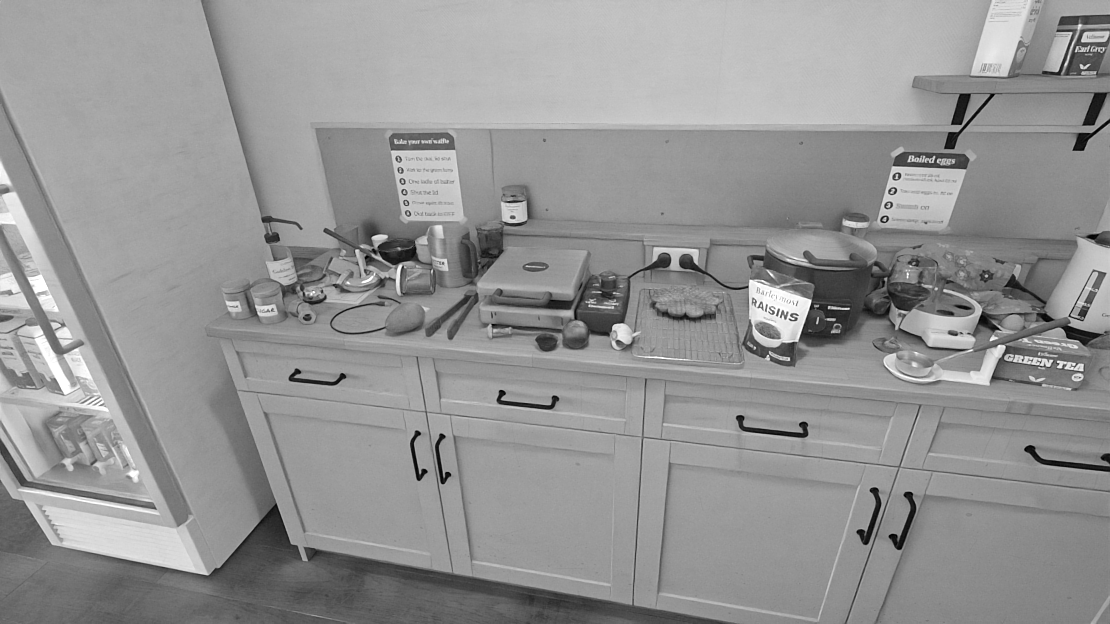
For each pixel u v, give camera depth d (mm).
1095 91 1100
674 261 1476
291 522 1672
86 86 1245
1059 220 1366
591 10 1377
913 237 1425
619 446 1269
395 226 1770
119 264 1350
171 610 1645
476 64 1494
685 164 1494
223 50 1628
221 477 1718
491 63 1485
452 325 1263
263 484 1905
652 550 1400
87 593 1703
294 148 1724
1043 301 1315
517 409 1284
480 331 1295
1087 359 995
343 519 1624
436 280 1541
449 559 1591
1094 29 1093
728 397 1149
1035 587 1212
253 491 1860
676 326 1293
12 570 1786
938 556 1230
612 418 1242
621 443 1264
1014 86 1124
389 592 1681
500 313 1273
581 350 1205
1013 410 1016
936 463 1116
